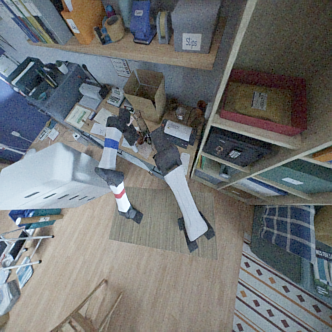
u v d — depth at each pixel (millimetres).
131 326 1175
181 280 1227
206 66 398
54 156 994
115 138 485
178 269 1264
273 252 884
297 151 428
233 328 1041
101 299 1299
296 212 779
